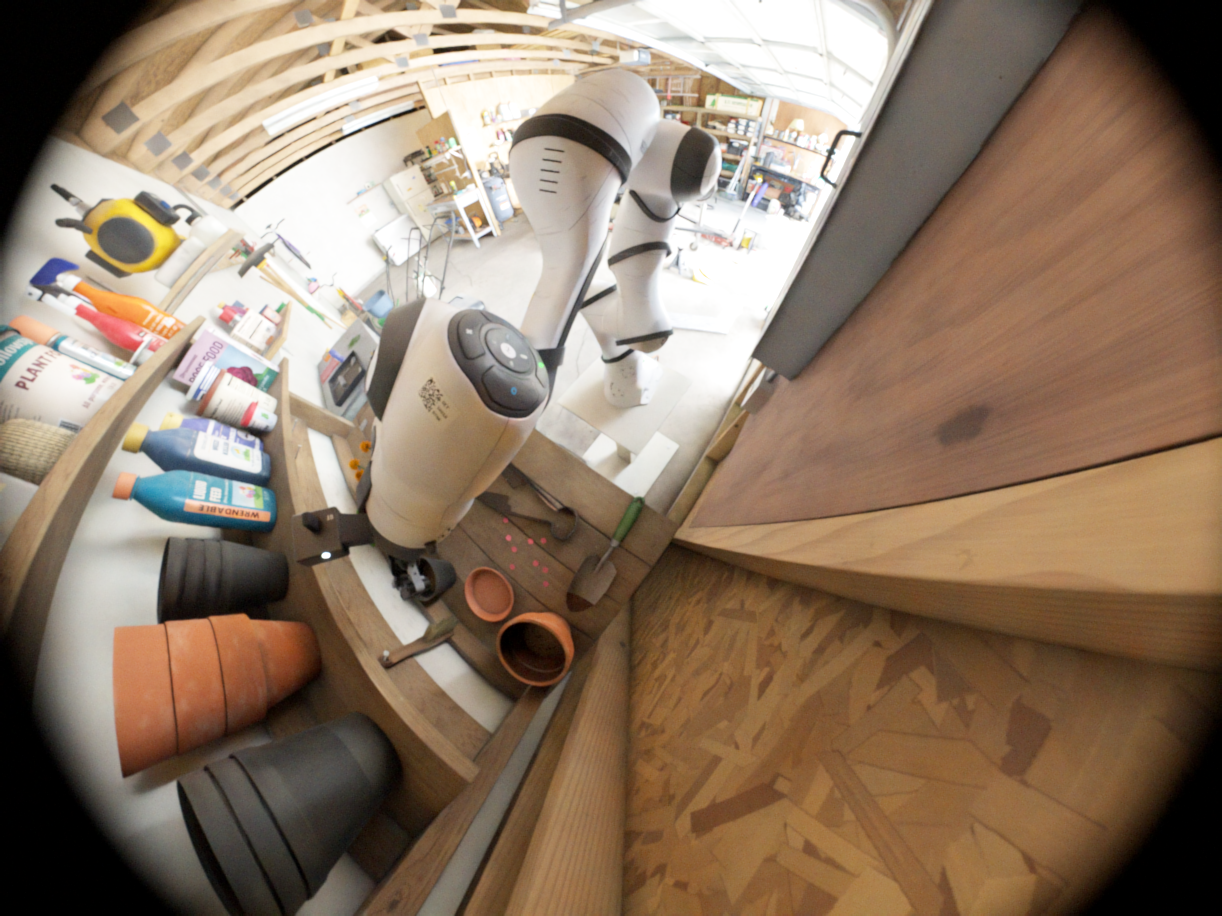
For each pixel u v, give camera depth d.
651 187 0.218
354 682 0.098
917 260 0.104
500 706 0.296
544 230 0.171
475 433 0.097
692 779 0.103
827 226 0.167
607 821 0.084
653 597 0.761
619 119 0.097
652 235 0.317
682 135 0.146
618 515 0.541
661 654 0.384
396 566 0.180
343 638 0.114
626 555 0.510
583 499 0.555
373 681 0.103
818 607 0.164
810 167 2.140
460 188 2.110
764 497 0.270
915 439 0.084
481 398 0.093
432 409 0.084
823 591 0.167
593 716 0.245
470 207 2.443
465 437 0.096
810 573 0.140
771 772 0.070
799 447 0.246
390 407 0.092
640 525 0.533
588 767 0.148
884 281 0.160
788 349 0.361
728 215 3.006
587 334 1.869
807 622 0.164
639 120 0.106
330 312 2.000
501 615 0.443
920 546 0.057
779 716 0.107
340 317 2.423
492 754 0.152
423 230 2.918
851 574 0.092
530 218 0.164
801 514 0.172
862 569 0.082
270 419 0.207
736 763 0.094
